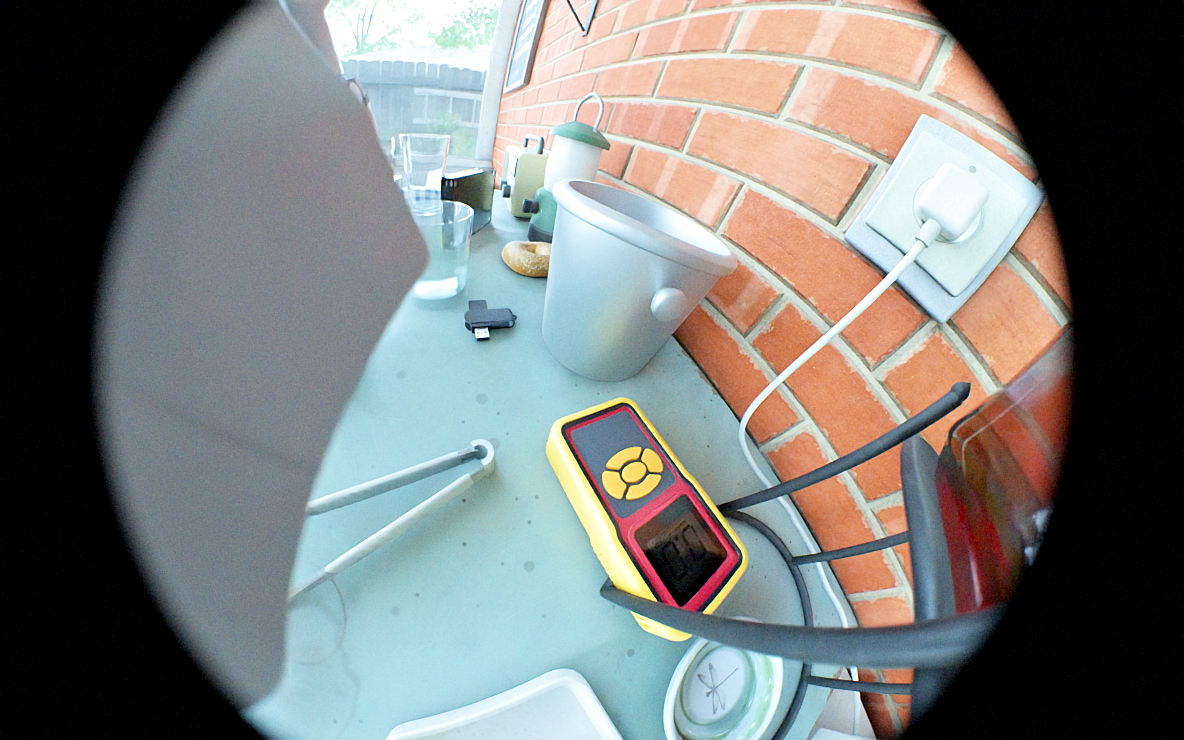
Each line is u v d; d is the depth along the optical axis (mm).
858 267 121
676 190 258
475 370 189
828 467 85
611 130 326
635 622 100
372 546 78
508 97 814
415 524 106
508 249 295
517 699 53
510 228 404
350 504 92
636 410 169
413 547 98
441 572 95
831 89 83
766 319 205
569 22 319
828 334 130
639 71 236
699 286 140
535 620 91
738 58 130
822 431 163
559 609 98
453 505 121
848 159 100
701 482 177
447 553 102
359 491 90
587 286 150
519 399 184
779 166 151
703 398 246
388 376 159
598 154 280
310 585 53
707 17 123
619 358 191
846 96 77
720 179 206
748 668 74
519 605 95
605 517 110
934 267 65
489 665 69
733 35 119
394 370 164
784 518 168
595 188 187
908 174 61
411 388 160
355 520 93
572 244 141
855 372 136
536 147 485
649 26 188
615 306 151
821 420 164
